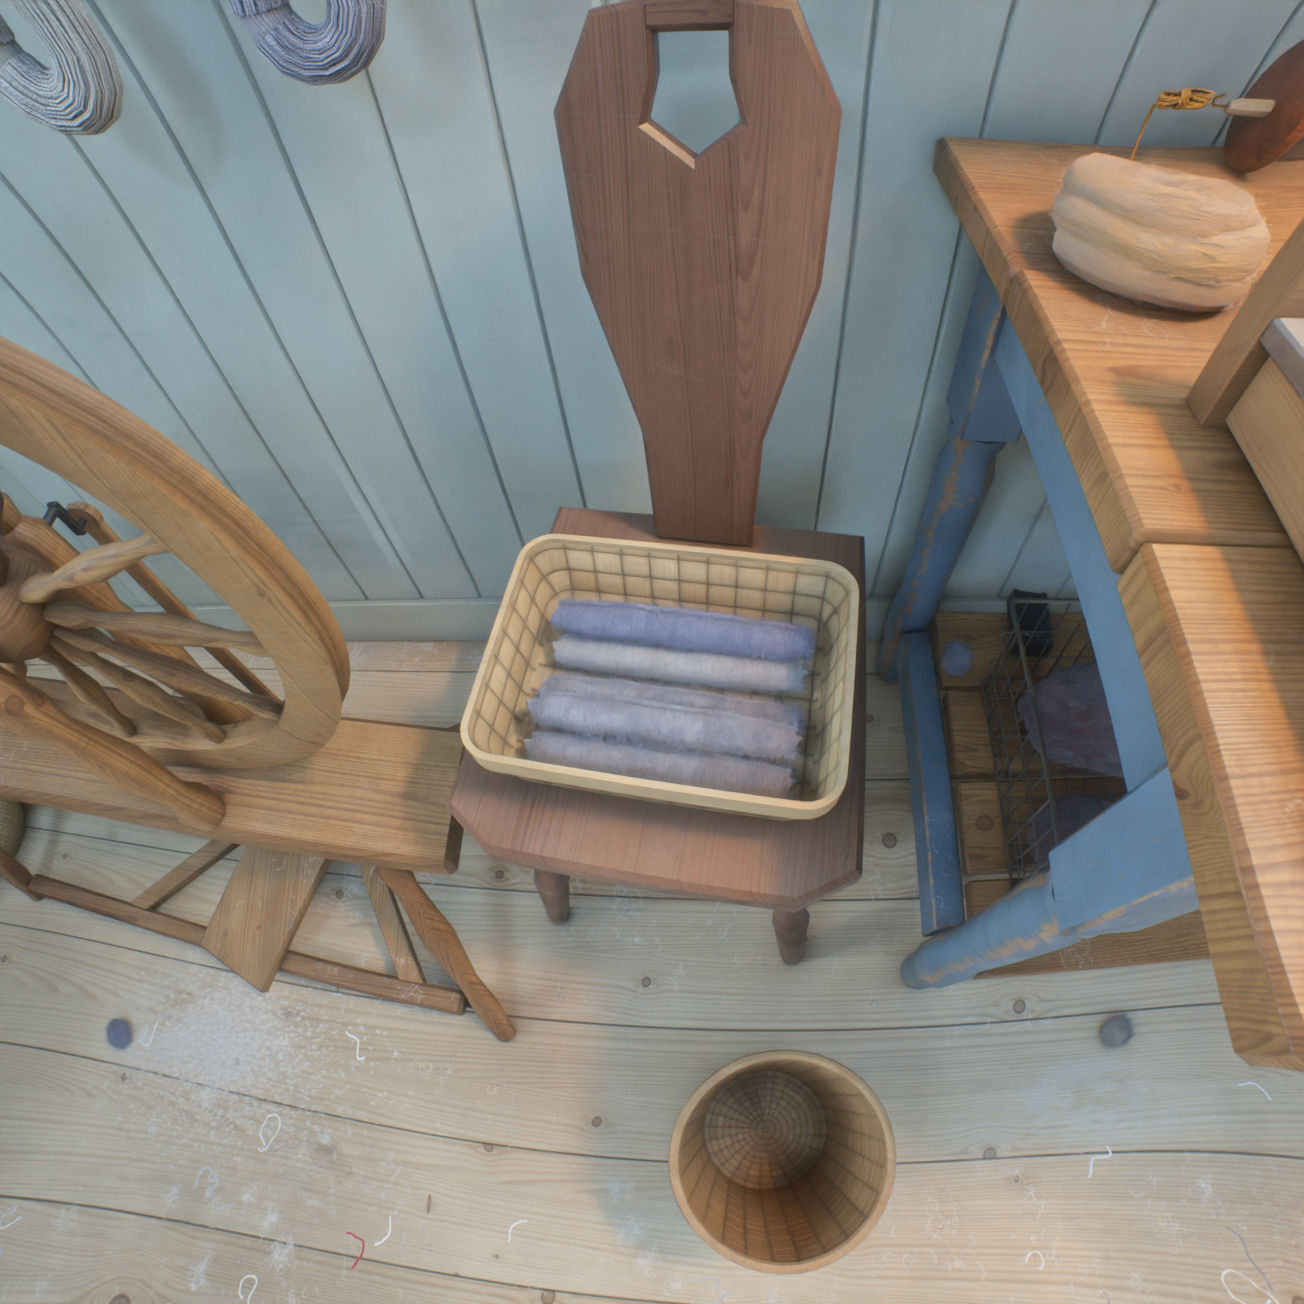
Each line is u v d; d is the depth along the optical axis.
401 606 1.095
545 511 0.904
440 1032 0.868
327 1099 0.825
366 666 1.171
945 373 0.678
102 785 0.681
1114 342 0.323
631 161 0.413
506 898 0.958
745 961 0.888
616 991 0.883
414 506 0.905
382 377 0.722
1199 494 0.268
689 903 0.934
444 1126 0.804
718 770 0.530
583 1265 0.707
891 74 0.438
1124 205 0.304
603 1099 0.812
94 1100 0.829
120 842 1.038
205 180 0.517
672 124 0.488
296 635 0.427
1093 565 0.403
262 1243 0.732
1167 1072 0.743
